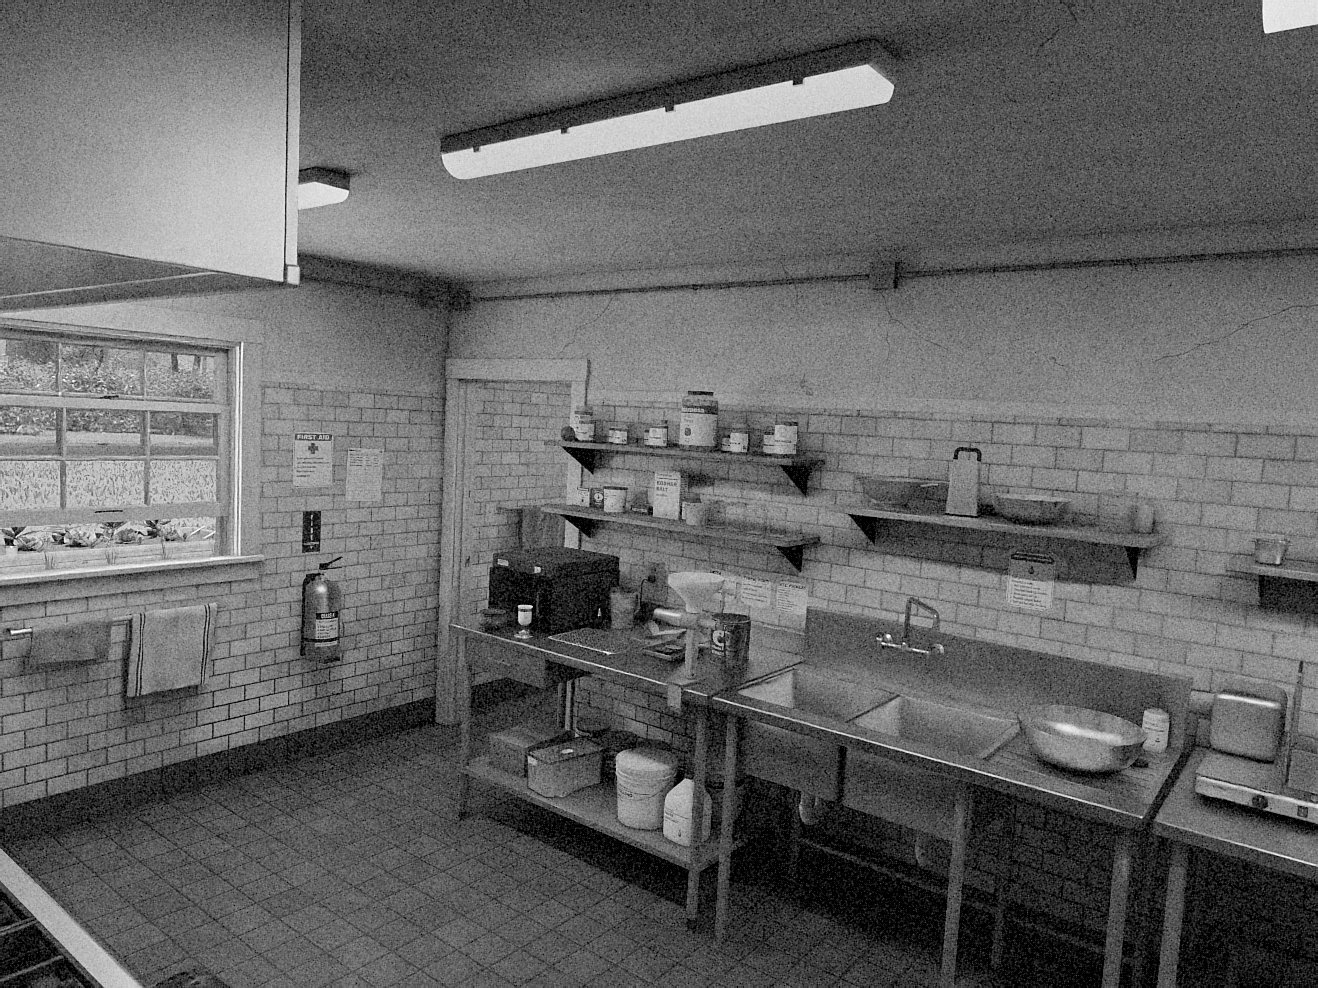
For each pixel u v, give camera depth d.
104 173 1.138
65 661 3.740
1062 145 2.152
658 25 1.614
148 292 1.607
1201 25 1.503
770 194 2.755
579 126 2.055
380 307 4.765
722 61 1.760
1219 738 2.585
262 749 4.472
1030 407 3.203
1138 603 3.016
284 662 4.521
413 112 2.164
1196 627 2.915
